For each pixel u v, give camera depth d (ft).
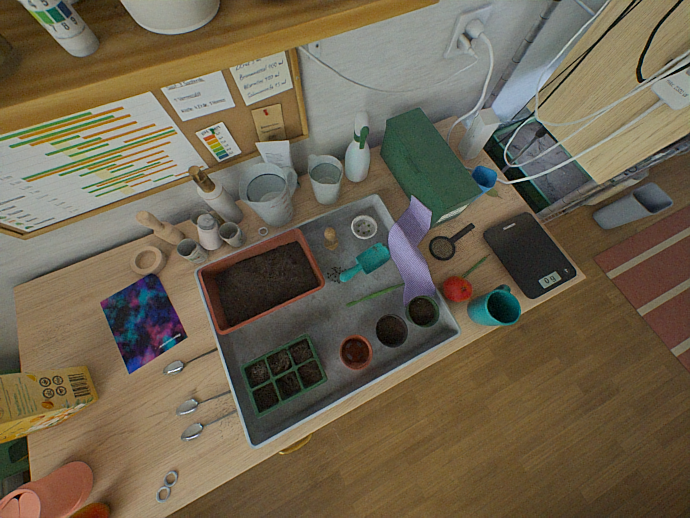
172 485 1.697
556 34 2.469
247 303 1.904
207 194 1.855
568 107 2.057
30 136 1.299
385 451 3.869
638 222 5.193
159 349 1.965
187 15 0.798
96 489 1.693
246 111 1.692
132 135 1.505
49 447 1.760
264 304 1.932
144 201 2.000
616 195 5.384
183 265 2.180
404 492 3.718
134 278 2.136
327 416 1.849
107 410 1.834
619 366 4.323
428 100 2.461
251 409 1.835
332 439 3.903
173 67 0.811
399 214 2.378
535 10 2.092
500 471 3.823
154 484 1.706
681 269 4.876
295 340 1.834
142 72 0.787
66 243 2.024
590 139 2.014
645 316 4.581
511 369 4.270
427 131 2.142
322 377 1.803
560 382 4.225
